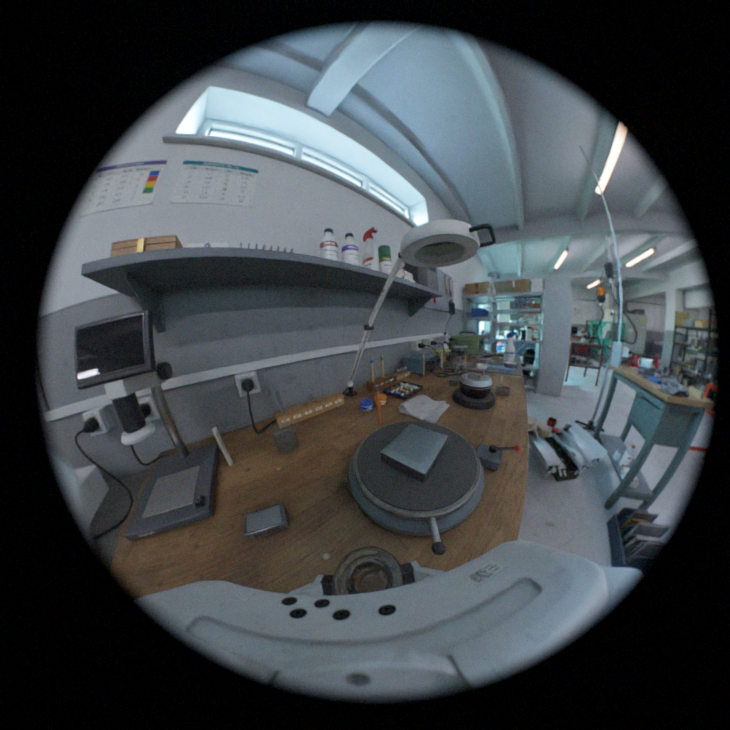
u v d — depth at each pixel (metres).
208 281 0.304
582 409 1.282
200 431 0.347
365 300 0.796
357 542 0.155
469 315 2.237
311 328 0.616
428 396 0.638
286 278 0.449
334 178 0.526
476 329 2.535
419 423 0.375
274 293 0.494
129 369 0.101
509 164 0.690
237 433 0.403
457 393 0.571
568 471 0.672
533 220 1.417
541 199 0.987
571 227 1.054
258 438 0.392
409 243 0.277
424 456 0.238
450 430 0.332
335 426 0.469
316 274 0.463
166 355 0.270
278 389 0.545
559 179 0.597
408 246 0.287
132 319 0.103
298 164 0.399
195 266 0.215
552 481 0.676
